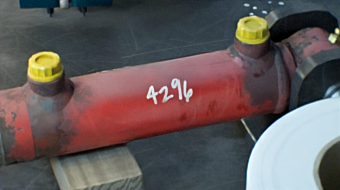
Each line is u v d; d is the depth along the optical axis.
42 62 0.546
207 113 0.578
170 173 0.616
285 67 0.586
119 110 0.558
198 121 0.581
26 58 0.743
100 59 0.740
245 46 0.577
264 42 0.577
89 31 0.778
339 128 0.483
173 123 0.574
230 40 0.762
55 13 0.806
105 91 0.559
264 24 0.577
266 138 0.478
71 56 0.744
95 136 0.560
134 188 0.570
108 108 0.557
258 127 0.639
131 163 0.573
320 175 0.474
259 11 0.803
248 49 0.577
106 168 0.569
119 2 0.821
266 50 0.581
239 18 0.793
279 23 0.619
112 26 0.784
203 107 0.574
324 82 0.577
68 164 0.573
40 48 0.756
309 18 0.624
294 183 0.446
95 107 0.555
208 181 0.608
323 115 0.494
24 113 0.545
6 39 0.770
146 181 0.609
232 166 0.621
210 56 0.588
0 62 0.739
